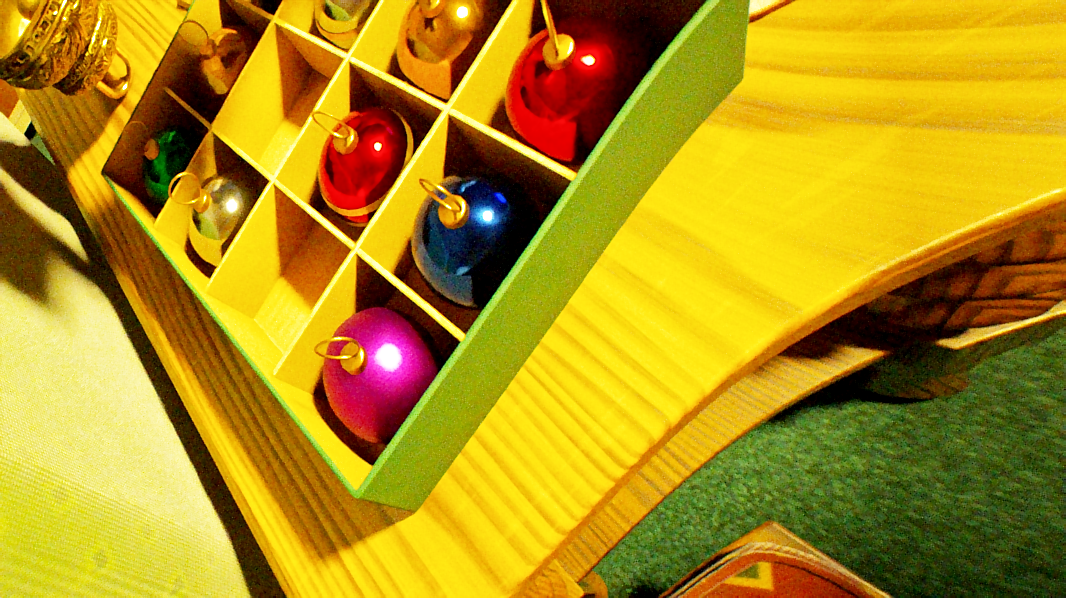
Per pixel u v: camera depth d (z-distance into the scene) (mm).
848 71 257
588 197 249
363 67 343
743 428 612
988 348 585
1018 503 693
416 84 335
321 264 390
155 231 427
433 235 284
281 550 360
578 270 279
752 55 273
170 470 449
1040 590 683
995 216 233
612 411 268
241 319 389
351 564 329
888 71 253
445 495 306
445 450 294
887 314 564
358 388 288
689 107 259
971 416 711
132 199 467
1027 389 706
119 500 347
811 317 242
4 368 336
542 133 274
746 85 271
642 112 239
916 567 701
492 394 292
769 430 756
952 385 696
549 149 277
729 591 538
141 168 494
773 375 611
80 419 375
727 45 247
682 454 632
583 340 283
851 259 241
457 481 304
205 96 443
